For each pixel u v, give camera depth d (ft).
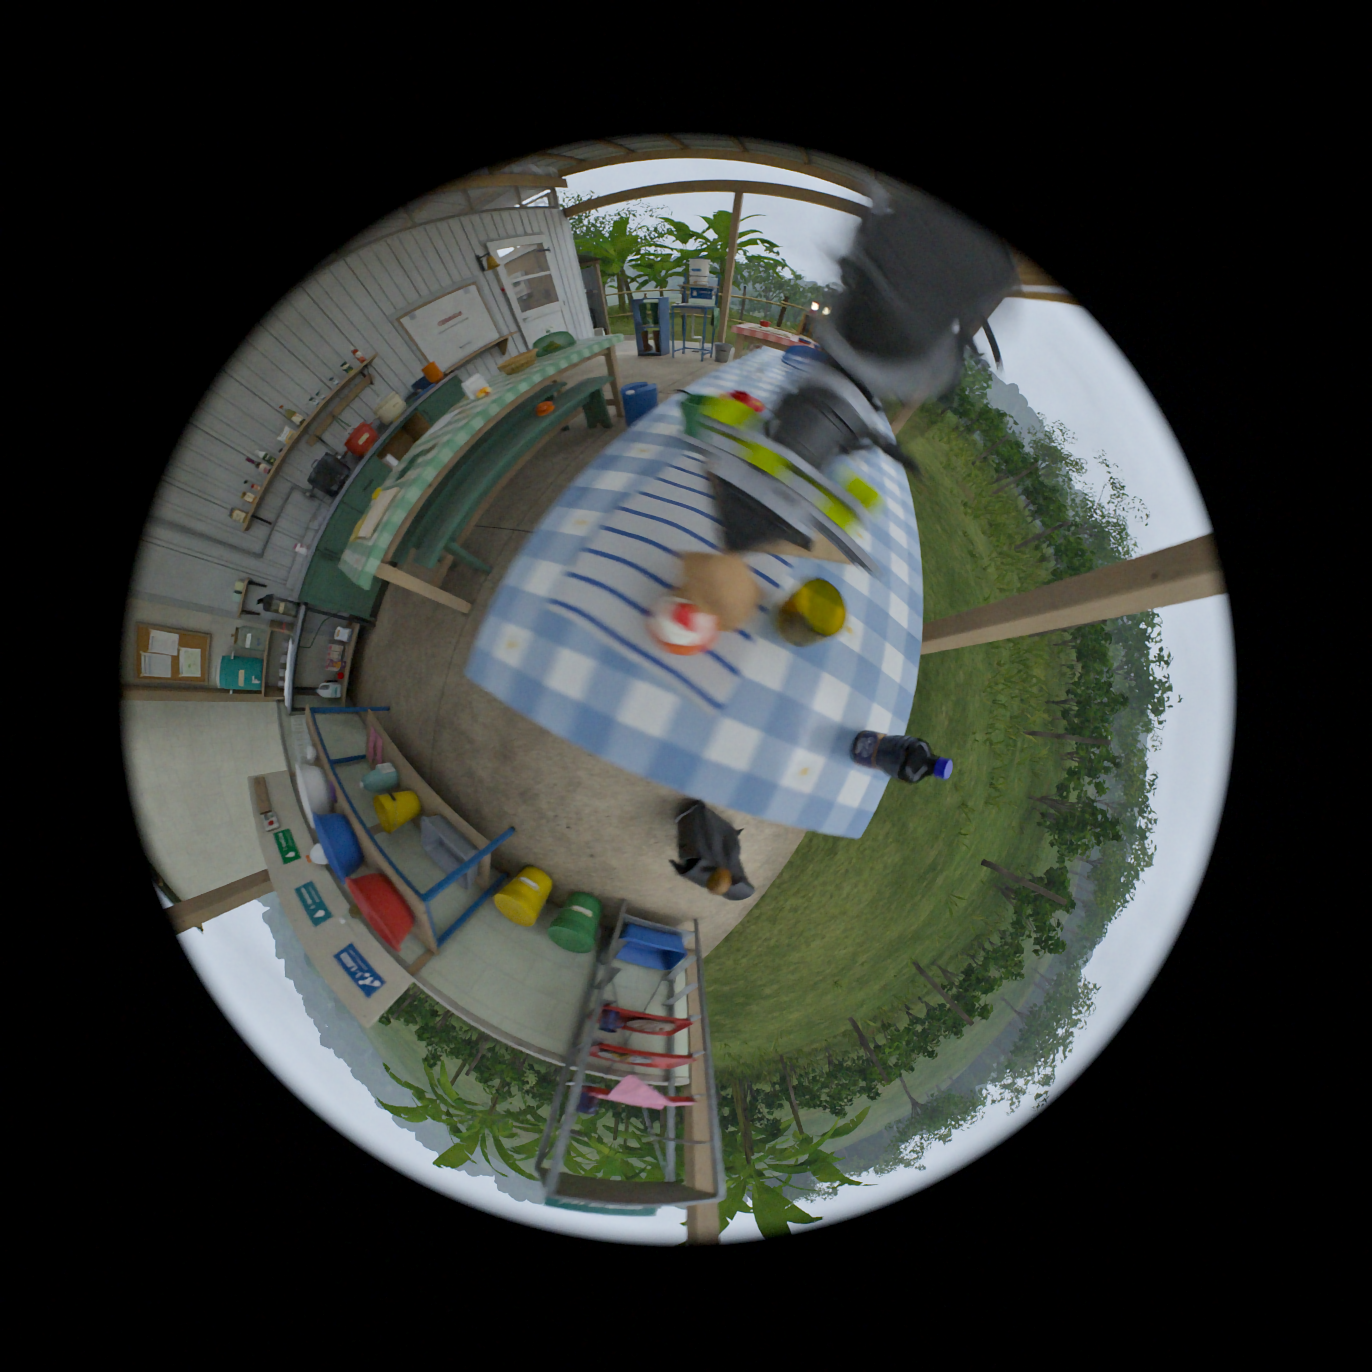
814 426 0.210
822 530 0.370
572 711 0.988
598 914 2.978
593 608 1.001
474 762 3.396
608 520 1.020
